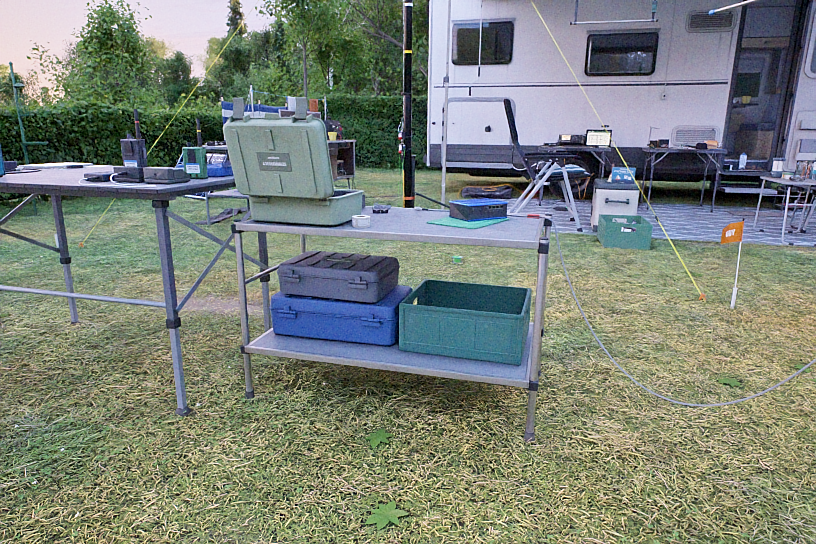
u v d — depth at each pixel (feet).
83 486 4.522
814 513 4.290
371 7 125.901
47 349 7.127
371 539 3.971
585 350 7.414
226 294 9.692
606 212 15.697
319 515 4.212
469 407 5.822
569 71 22.201
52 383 6.257
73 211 18.577
